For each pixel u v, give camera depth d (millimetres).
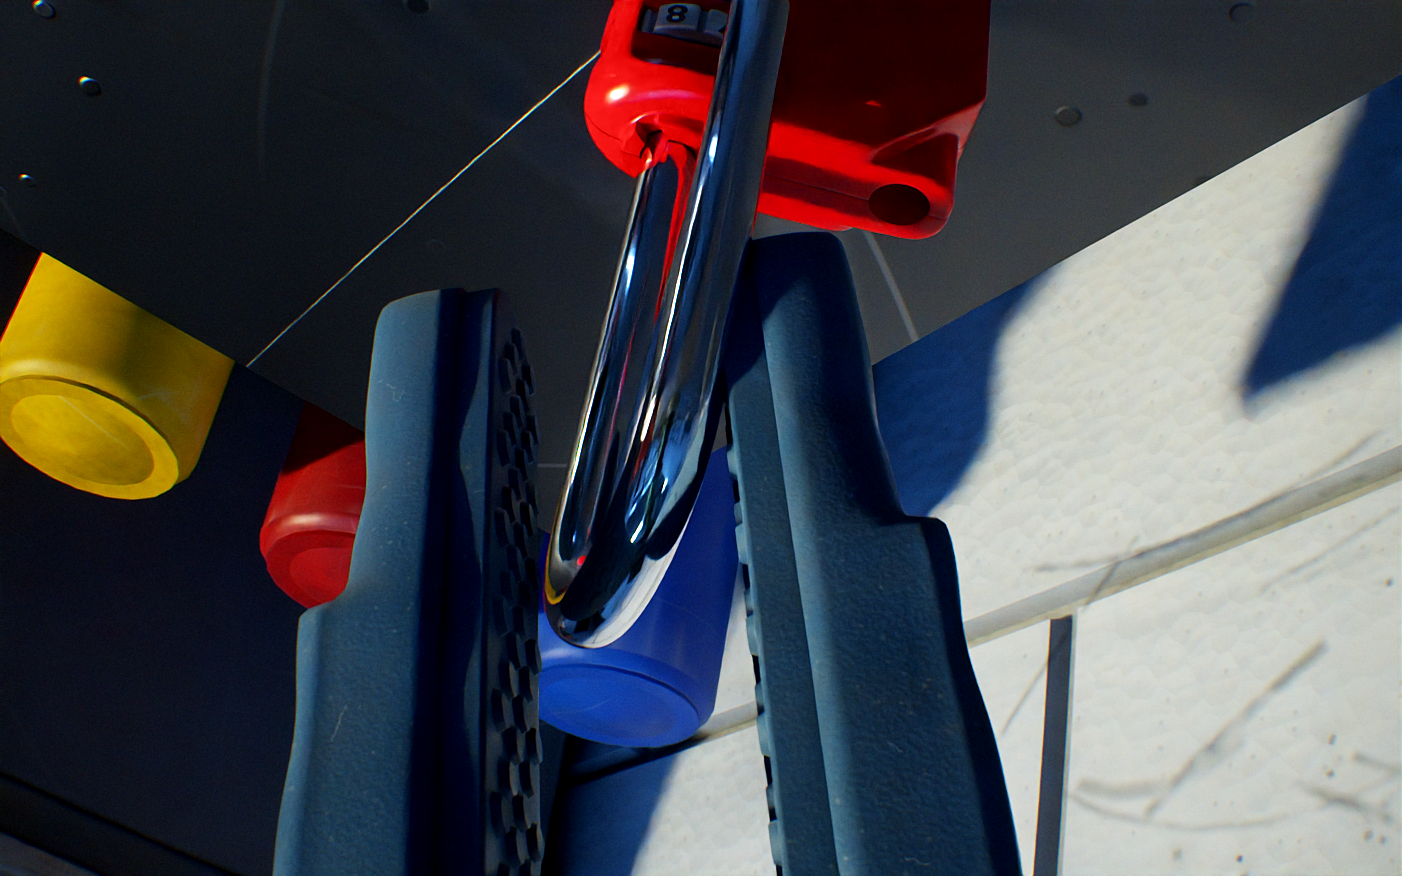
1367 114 437
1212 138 222
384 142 250
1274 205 453
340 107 245
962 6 185
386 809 102
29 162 266
